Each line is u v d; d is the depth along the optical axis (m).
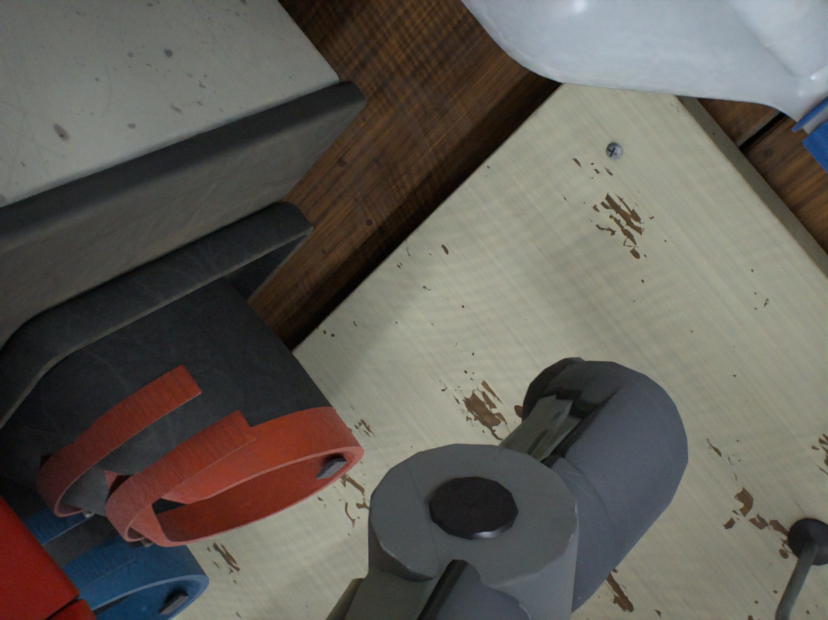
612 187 0.640
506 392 0.713
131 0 0.599
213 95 0.596
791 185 0.615
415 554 0.113
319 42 0.728
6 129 0.513
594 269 0.660
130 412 0.624
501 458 0.123
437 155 0.712
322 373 0.778
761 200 0.604
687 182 0.619
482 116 0.690
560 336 0.684
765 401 0.635
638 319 0.657
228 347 0.656
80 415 0.623
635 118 0.622
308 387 0.685
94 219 0.522
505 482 0.120
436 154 0.712
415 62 0.700
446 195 0.718
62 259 0.537
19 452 0.643
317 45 0.730
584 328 0.675
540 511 0.117
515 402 0.712
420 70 0.700
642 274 0.647
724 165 0.607
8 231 0.483
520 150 0.660
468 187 0.683
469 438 0.737
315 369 0.780
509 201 0.673
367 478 0.787
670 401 0.136
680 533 0.685
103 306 0.595
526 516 0.116
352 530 0.808
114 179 0.528
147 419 0.624
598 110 0.631
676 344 0.650
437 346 0.728
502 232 0.681
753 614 0.678
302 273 0.789
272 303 0.809
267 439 0.654
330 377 0.776
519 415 0.714
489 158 0.671
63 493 0.649
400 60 0.705
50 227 0.499
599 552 0.123
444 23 0.683
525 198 0.668
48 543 0.733
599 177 0.642
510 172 0.667
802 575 0.620
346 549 0.816
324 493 0.810
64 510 0.692
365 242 0.757
